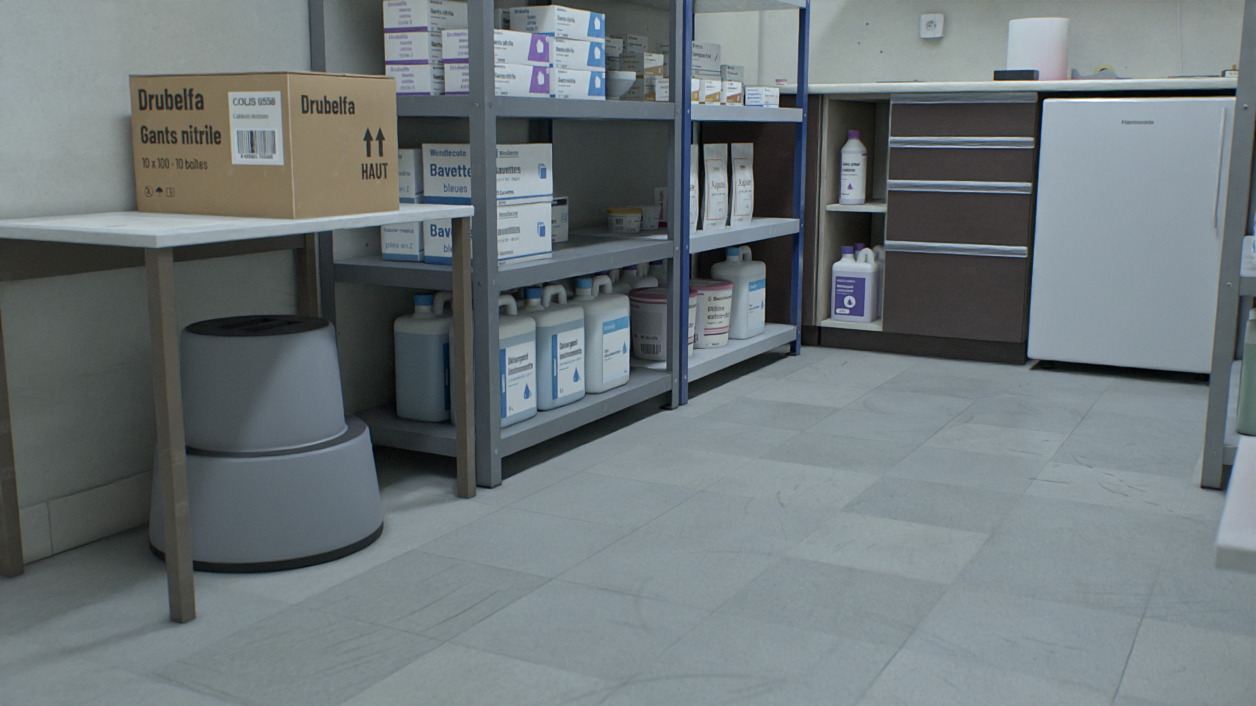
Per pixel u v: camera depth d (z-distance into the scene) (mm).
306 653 1807
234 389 2139
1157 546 2282
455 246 2471
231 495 2115
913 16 4527
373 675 1735
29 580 2095
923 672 1749
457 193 2660
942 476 2739
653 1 3800
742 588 2072
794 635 1876
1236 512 1029
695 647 1831
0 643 1839
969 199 3984
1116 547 2276
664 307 3518
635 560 2200
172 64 2361
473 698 1665
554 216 3230
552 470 2779
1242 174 2519
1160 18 4143
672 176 3303
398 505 2518
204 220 2045
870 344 4292
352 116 2188
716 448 2974
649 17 4016
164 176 2215
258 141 2095
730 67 3888
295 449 2166
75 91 2181
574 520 2424
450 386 2759
